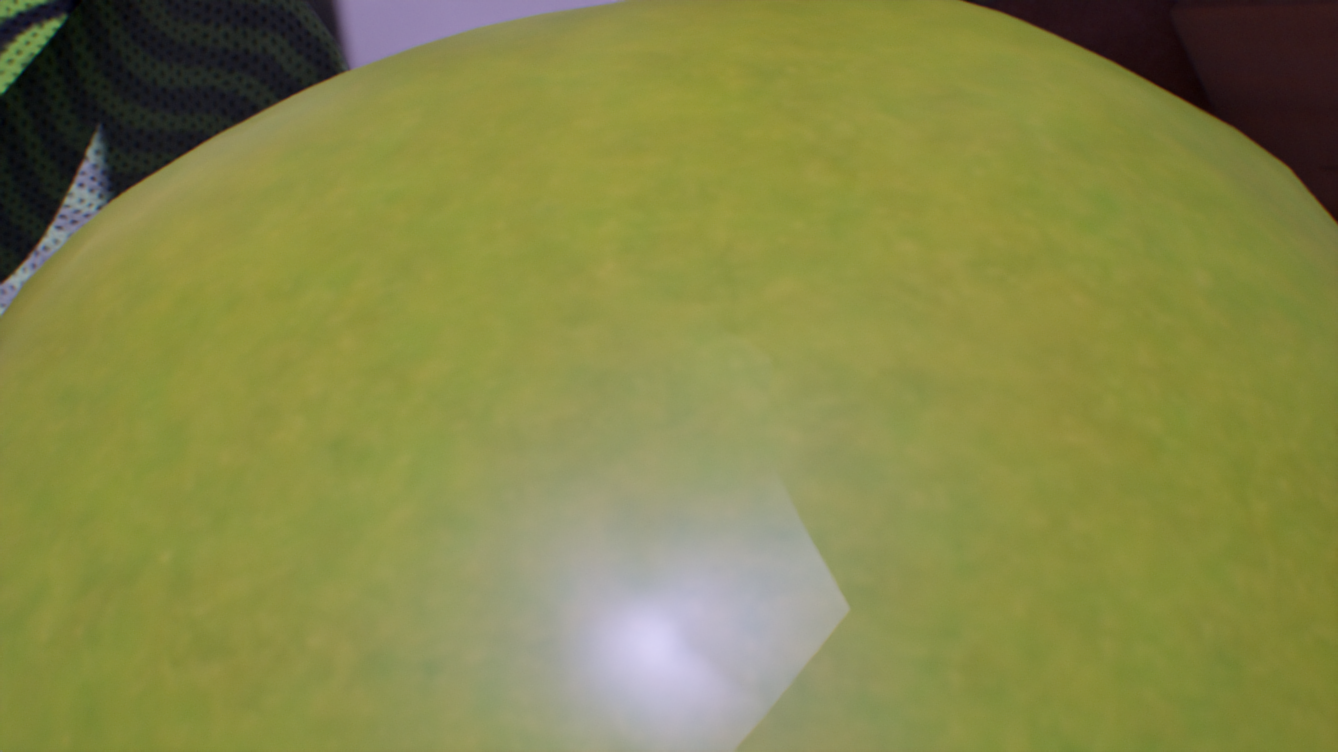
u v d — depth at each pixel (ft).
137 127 1.800
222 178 0.393
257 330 0.361
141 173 1.799
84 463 0.359
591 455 0.337
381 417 0.345
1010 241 0.360
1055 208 0.366
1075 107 0.386
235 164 0.395
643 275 0.353
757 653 0.324
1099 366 0.350
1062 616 0.331
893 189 0.364
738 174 0.365
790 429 0.338
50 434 0.366
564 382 0.343
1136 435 0.345
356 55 1.843
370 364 0.351
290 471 0.344
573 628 0.325
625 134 0.372
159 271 0.378
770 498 0.333
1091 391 0.347
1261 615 0.340
